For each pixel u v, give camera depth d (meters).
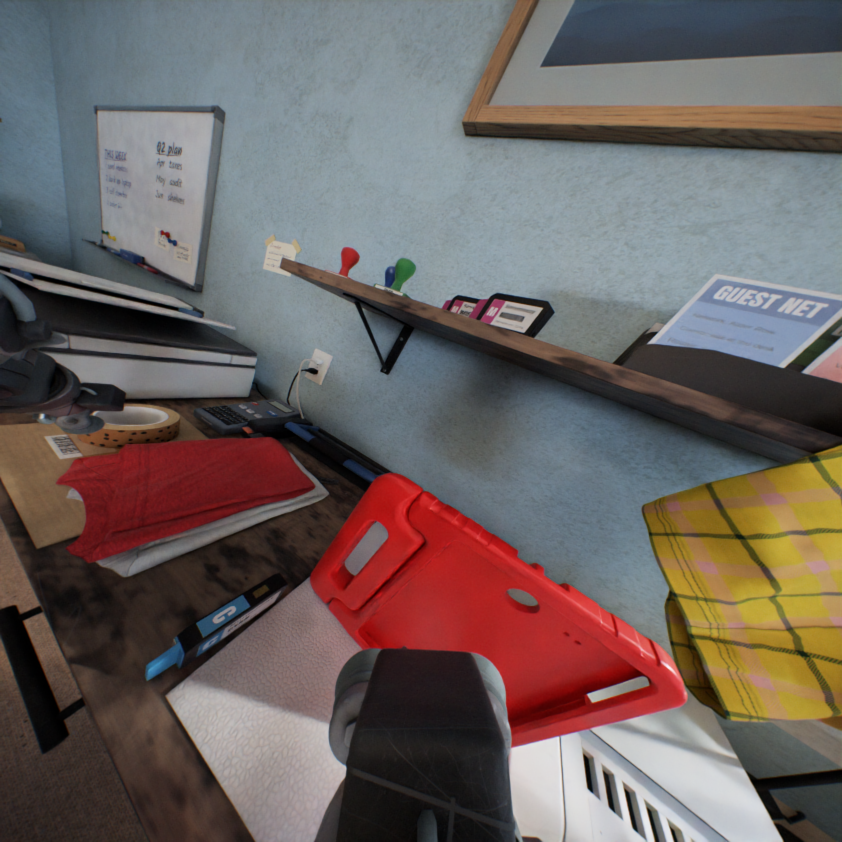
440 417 0.526
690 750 0.299
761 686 0.176
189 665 0.206
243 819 0.155
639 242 0.338
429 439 0.549
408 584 0.224
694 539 0.201
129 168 0.868
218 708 0.190
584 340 0.387
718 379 0.224
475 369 0.473
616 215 0.343
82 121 0.984
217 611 0.211
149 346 0.458
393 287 0.349
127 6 0.725
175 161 0.743
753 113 0.263
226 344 0.593
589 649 0.155
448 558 0.198
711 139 0.288
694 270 0.320
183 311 0.635
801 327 0.220
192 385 0.560
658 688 0.129
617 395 0.285
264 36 0.539
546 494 0.459
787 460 0.265
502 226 0.407
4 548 0.656
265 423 0.520
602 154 0.338
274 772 0.173
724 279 0.242
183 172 0.736
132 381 0.474
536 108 0.342
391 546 0.209
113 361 0.435
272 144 0.585
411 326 0.500
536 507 0.472
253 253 0.688
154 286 0.981
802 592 0.167
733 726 0.398
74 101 0.982
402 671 0.065
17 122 1.027
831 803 0.362
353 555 0.356
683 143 0.302
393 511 0.202
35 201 1.163
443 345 0.492
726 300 0.240
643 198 0.329
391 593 0.219
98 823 0.398
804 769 0.368
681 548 0.202
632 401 0.286
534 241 0.392
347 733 0.087
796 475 0.169
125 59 0.779
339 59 0.475
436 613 0.213
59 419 0.263
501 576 0.177
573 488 0.436
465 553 0.189
